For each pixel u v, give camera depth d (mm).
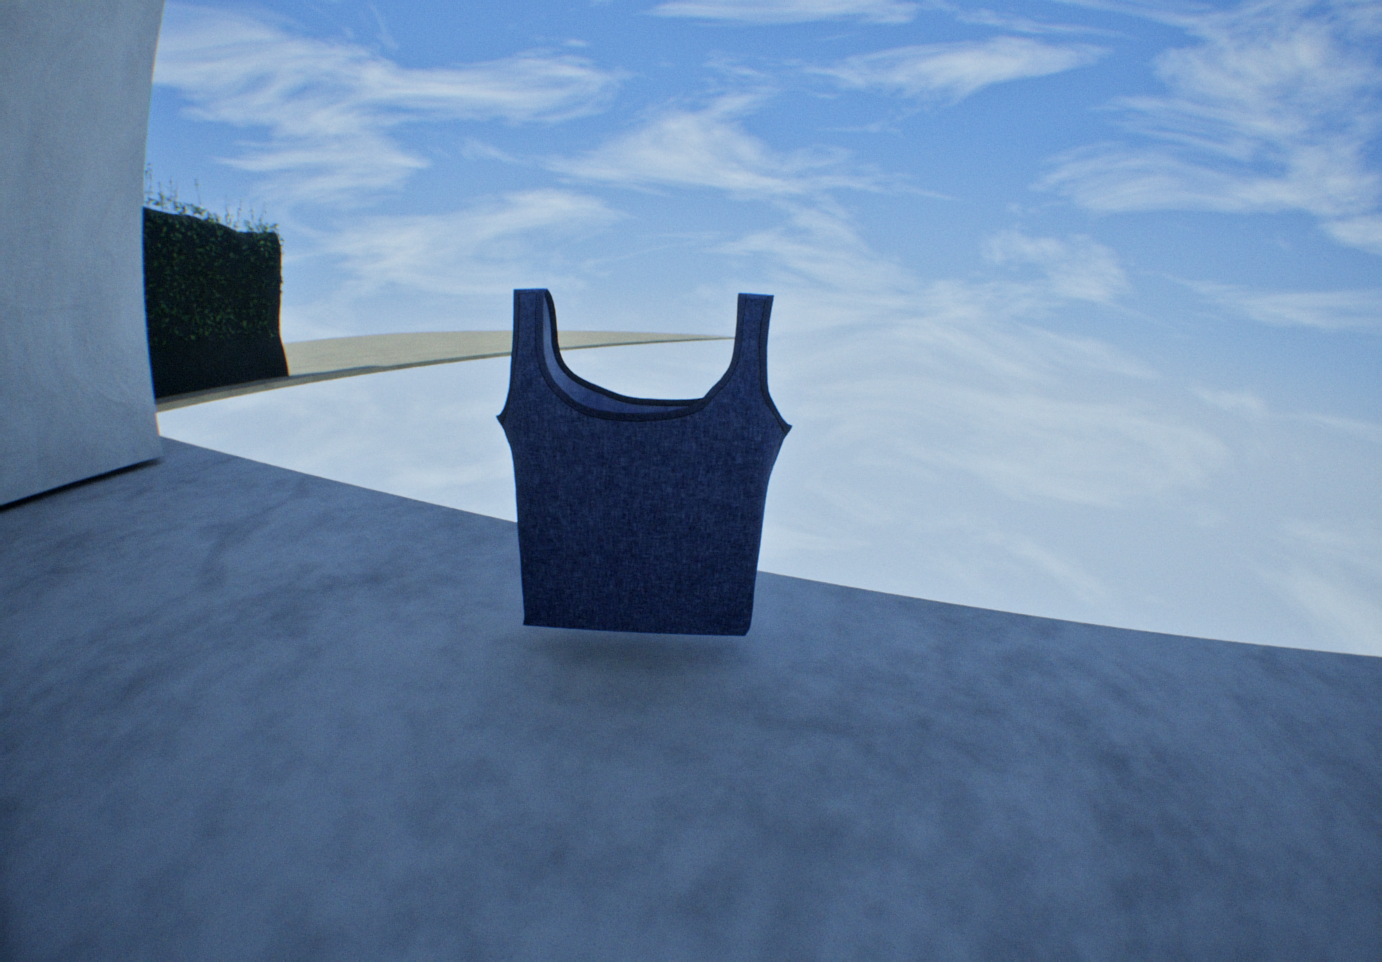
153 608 897
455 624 1022
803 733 777
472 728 747
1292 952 257
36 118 987
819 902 495
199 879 391
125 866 359
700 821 614
